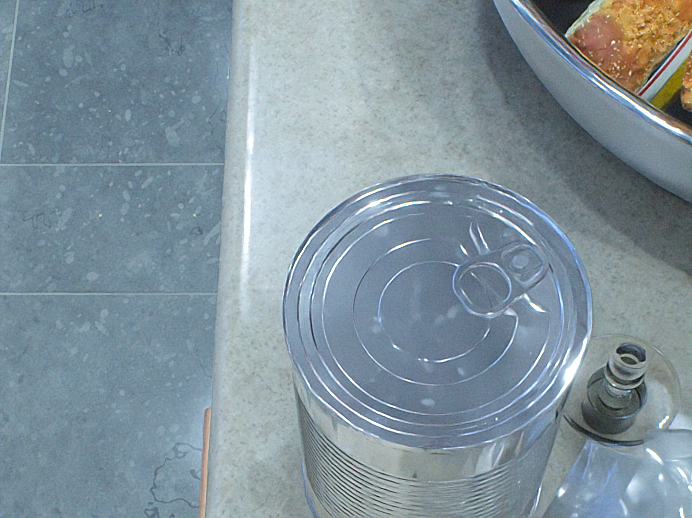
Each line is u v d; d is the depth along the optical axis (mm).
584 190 476
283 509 437
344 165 486
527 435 334
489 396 331
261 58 506
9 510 1431
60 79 1643
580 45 435
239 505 438
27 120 1622
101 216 1565
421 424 328
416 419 329
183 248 1542
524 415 327
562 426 442
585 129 455
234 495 439
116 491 1432
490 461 338
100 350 1498
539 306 339
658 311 456
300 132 492
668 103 426
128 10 1677
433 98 494
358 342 338
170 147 1596
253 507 437
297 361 336
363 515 385
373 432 328
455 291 341
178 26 1663
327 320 341
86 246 1551
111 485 1435
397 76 499
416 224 350
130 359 1492
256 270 471
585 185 477
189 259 1536
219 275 477
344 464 357
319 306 343
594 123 437
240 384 455
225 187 490
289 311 342
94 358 1495
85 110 1623
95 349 1499
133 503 1426
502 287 342
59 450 1454
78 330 1509
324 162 487
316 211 479
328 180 484
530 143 485
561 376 331
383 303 342
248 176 486
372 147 488
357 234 350
